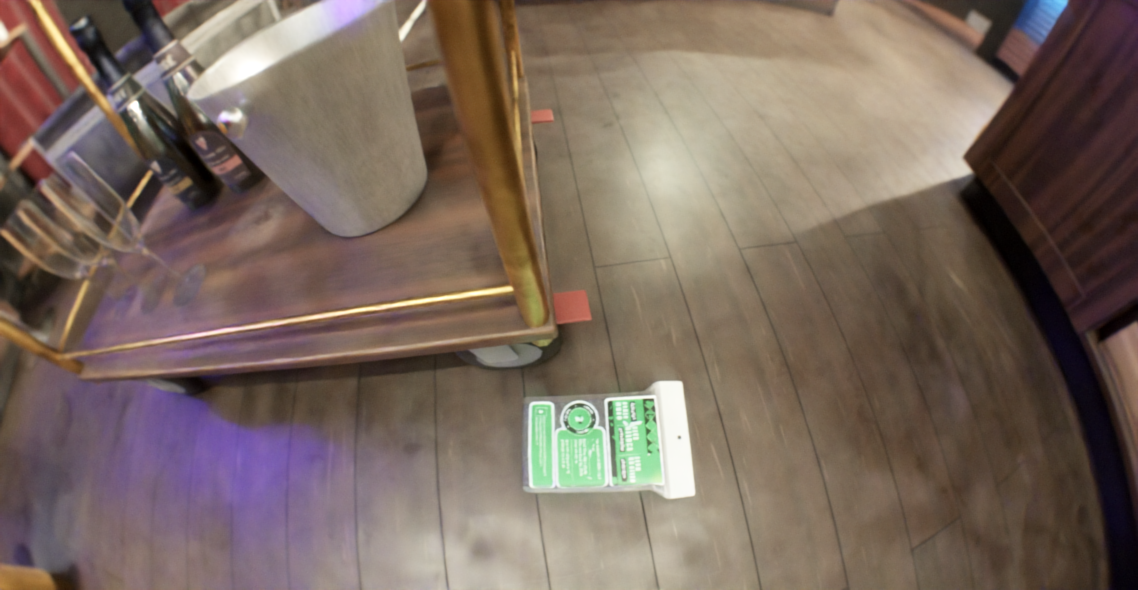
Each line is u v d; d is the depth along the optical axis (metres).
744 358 0.460
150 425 0.378
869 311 0.490
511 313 0.289
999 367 0.418
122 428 0.364
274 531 0.329
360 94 0.221
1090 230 0.295
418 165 0.337
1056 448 0.316
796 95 0.830
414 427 0.417
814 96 0.836
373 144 0.261
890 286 0.513
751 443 0.402
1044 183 0.386
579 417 0.402
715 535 0.348
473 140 0.132
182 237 0.355
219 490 0.345
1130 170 0.185
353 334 0.279
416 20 1.207
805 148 0.700
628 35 1.001
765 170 0.654
